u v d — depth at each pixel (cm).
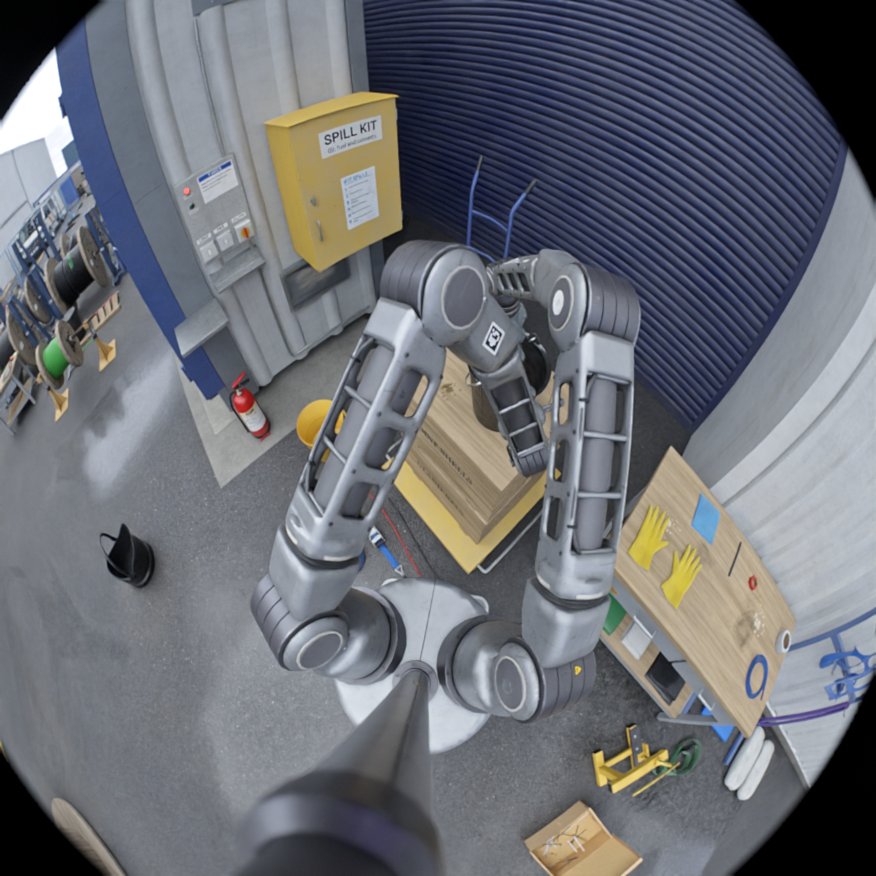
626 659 144.7
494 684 47.5
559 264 45.8
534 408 59.6
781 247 99.4
